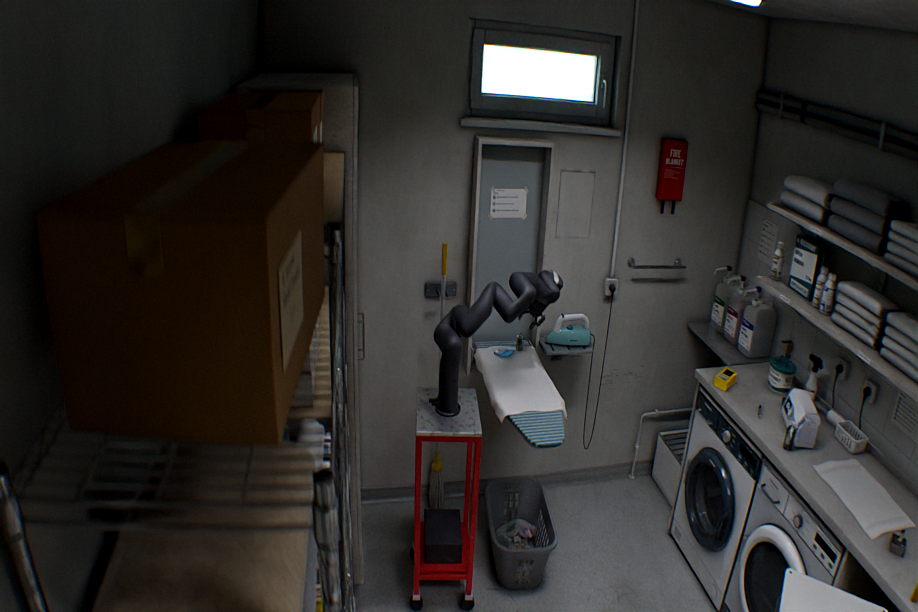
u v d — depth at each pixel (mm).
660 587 3035
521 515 3401
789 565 2264
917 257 1987
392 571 3060
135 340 643
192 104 1543
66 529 750
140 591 728
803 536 2236
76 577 767
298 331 820
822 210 2569
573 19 2966
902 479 2215
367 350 3252
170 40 1304
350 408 2538
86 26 826
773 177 3252
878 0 1738
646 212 3372
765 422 2654
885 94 2354
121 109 1011
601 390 3658
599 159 3218
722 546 2857
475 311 2609
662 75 3153
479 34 2945
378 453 3452
